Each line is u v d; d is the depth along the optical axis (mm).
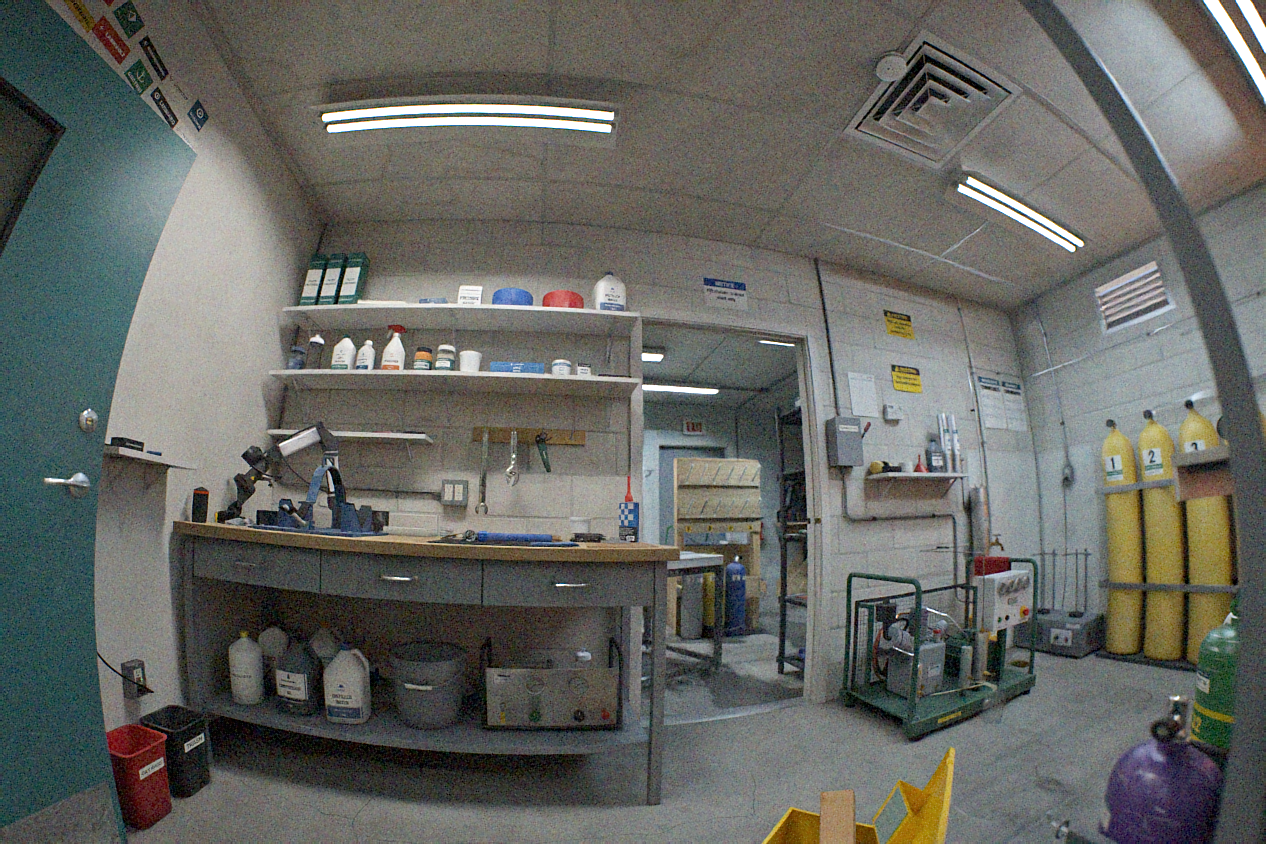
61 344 588
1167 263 1392
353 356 1883
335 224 2119
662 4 1042
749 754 1573
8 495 468
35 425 535
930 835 548
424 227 2183
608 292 2041
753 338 2434
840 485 2254
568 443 2070
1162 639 1280
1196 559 1172
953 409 2478
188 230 1100
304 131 1440
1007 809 830
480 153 1740
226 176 1226
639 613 1991
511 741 1285
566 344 2174
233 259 1395
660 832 1096
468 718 1437
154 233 811
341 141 1465
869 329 2466
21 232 438
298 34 985
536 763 1538
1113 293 1839
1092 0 578
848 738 1586
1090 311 2013
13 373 474
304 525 1312
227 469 1496
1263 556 186
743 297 2361
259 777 1081
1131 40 620
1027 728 1246
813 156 1672
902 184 1732
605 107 1463
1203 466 368
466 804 1205
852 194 1877
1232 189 889
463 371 1836
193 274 1177
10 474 474
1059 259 1947
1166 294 1458
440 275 2150
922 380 2469
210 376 1358
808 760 1458
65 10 385
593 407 2137
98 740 578
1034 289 2348
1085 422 2118
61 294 568
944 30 907
